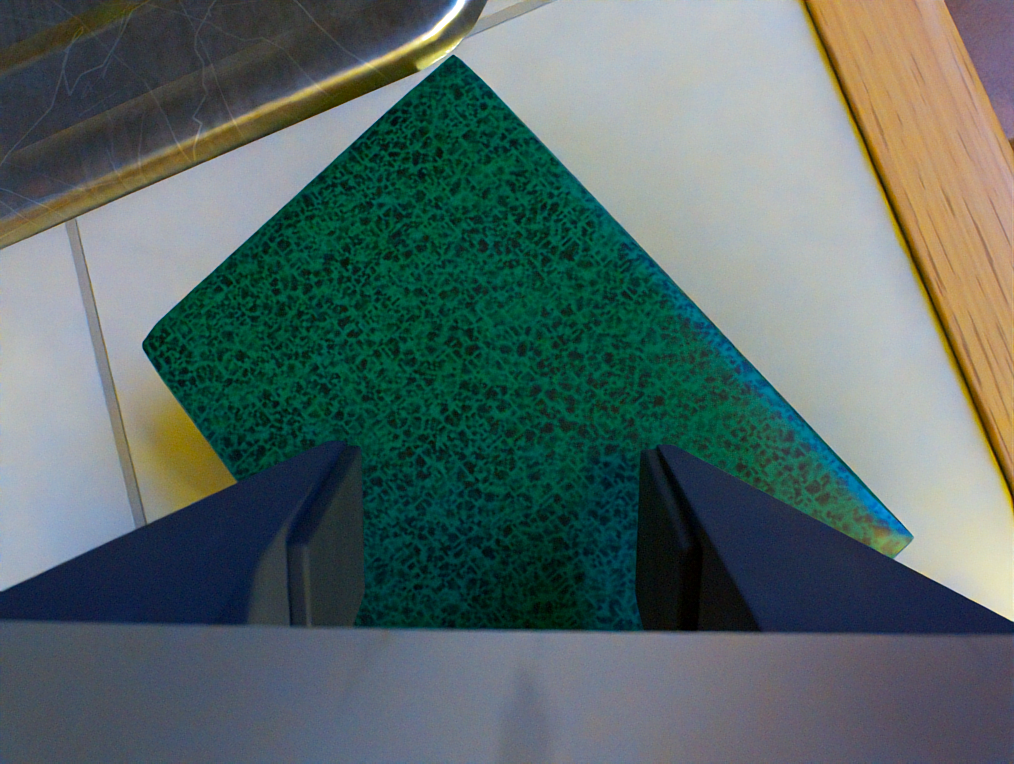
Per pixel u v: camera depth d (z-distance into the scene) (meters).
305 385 0.155
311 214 0.159
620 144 0.183
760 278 0.174
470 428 0.149
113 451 0.197
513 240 0.152
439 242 0.154
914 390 0.166
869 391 0.167
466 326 0.151
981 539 0.160
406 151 0.158
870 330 0.169
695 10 0.184
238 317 0.159
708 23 0.183
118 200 0.205
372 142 0.159
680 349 0.144
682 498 0.103
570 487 0.144
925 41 0.172
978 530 0.161
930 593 0.076
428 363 0.152
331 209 0.159
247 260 0.161
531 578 0.143
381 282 0.155
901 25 0.173
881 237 0.171
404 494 0.149
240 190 0.199
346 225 0.158
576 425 0.145
